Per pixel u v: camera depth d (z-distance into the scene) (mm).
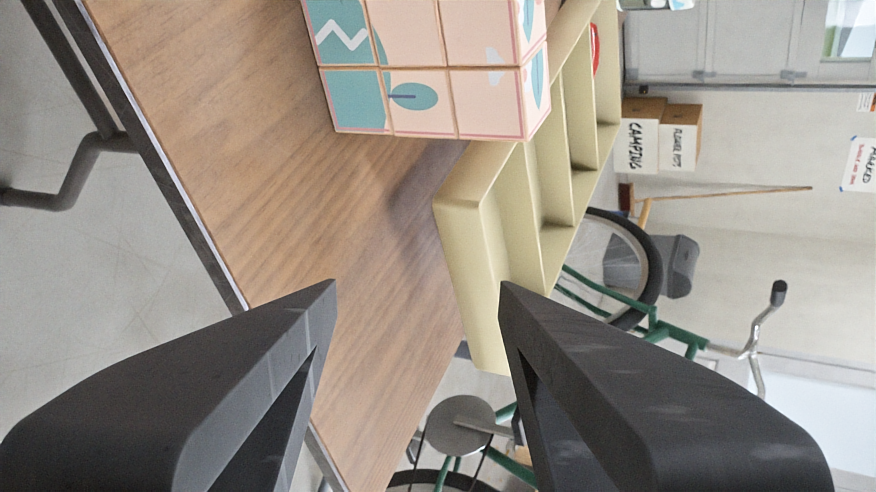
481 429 1589
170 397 81
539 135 581
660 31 4406
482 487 1520
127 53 297
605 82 726
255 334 105
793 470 71
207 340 101
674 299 4804
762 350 4302
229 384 86
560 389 103
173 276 1283
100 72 299
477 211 411
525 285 575
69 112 1056
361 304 499
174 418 76
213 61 342
